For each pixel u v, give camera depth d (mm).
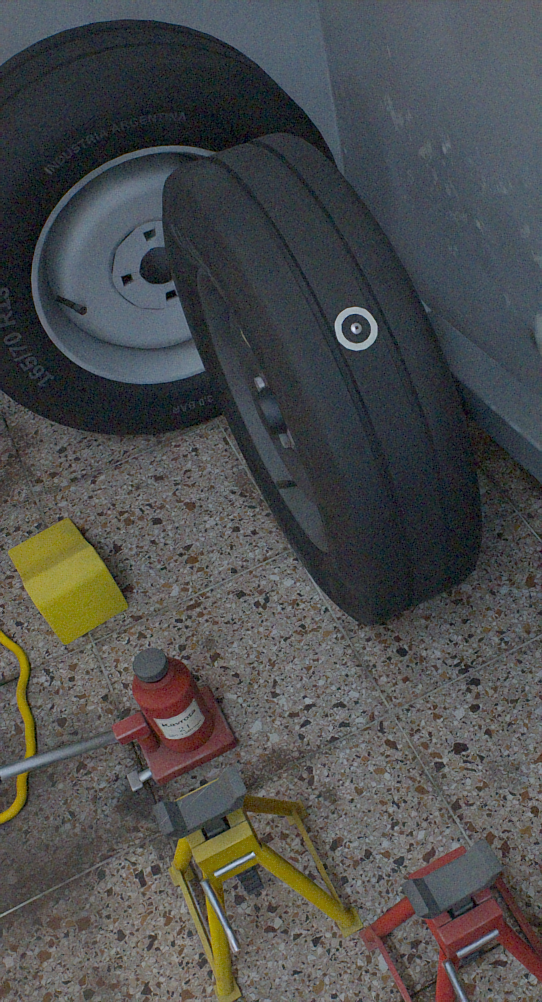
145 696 1087
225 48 1233
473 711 1196
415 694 1218
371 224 908
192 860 1119
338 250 894
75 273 1275
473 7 1014
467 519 992
